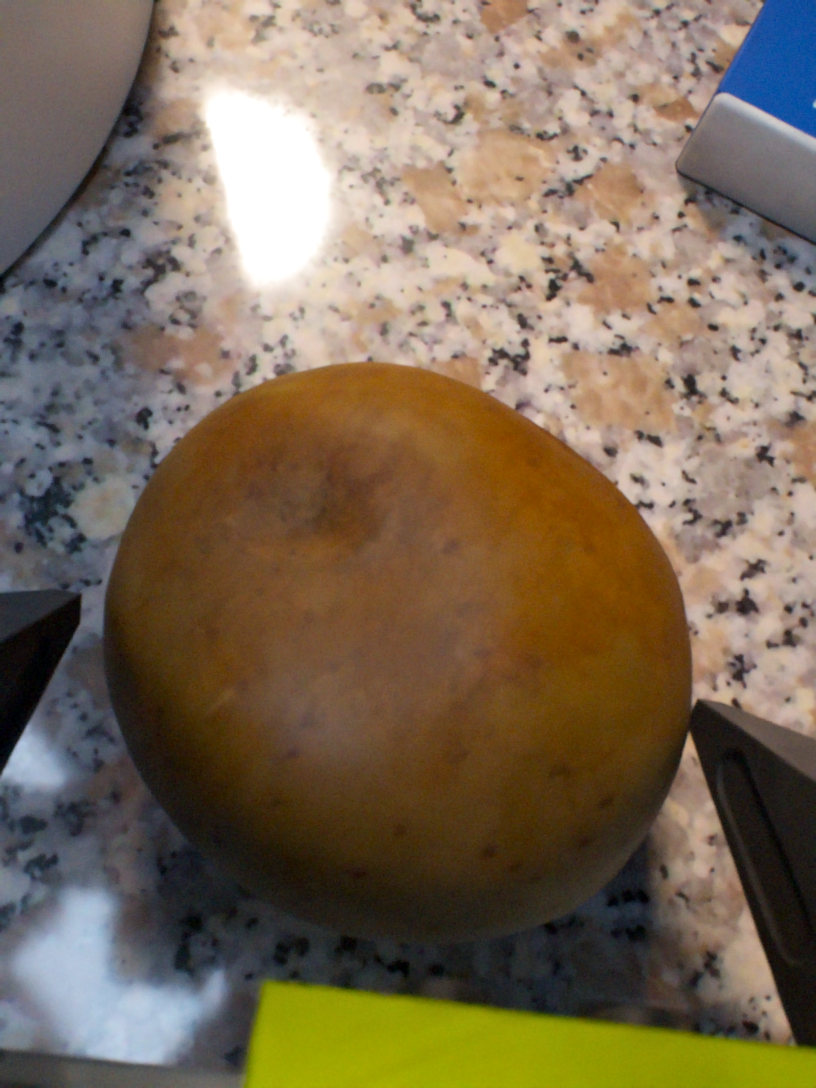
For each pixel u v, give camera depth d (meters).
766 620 0.181
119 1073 0.057
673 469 0.188
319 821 0.101
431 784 0.101
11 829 0.157
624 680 0.106
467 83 0.210
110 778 0.161
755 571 0.184
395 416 0.110
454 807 0.101
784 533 0.187
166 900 0.157
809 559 0.185
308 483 0.110
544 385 0.190
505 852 0.105
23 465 0.175
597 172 0.206
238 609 0.107
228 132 0.200
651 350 0.195
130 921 0.155
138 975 0.153
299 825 0.102
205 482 0.114
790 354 0.198
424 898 0.104
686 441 0.190
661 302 0.199
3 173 0.163
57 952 0.153
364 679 0.102
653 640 0.111
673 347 0.196
